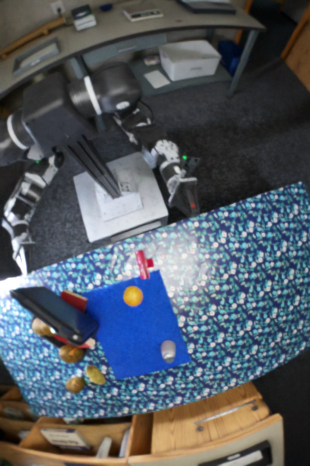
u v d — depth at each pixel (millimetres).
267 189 1521
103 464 461
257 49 1696
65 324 467
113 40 710
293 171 1531
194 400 686
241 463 437
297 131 1568
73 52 699
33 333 727
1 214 440
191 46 1222
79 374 708
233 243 744
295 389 1336
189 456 464
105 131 1594
